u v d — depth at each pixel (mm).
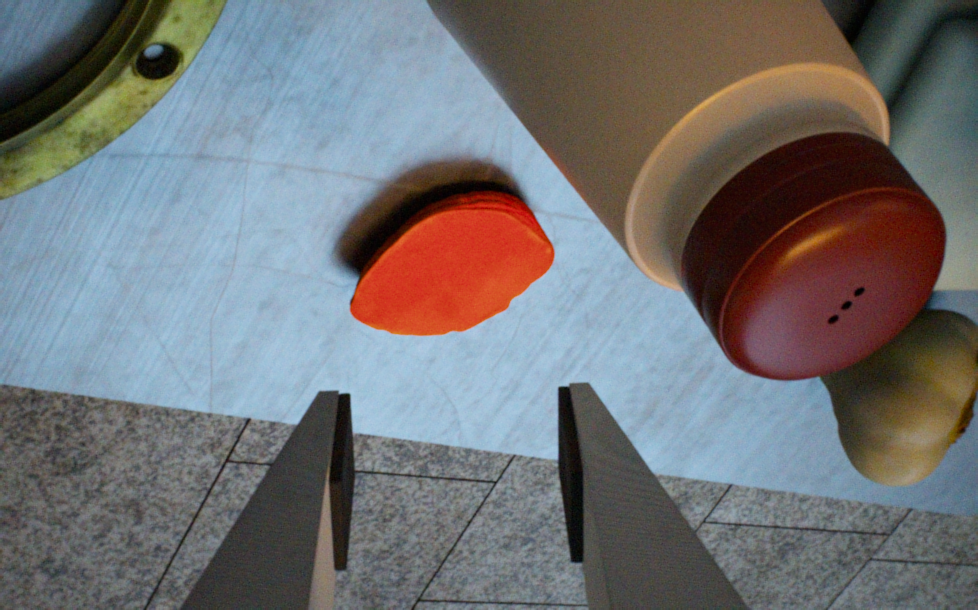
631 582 233
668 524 249
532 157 373
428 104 352
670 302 422
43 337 358
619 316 419
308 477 267
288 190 354
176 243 353
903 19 366
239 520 253
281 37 328
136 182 339
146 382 377
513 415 430
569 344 419
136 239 349
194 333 372
